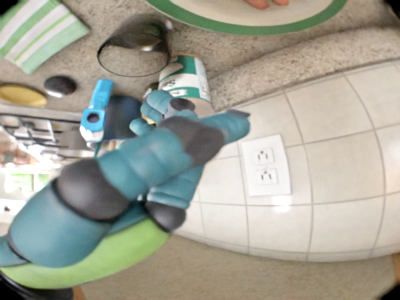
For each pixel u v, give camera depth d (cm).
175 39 18.4
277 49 20.8
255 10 11.5
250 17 12.8
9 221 106.0
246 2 9.5
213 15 12.6
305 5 8.0
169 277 14.8
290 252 16.8
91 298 5.2
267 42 19.2
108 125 30.5
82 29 10.5
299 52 18.1
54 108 32.0
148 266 18.0
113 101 32.3
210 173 30.7
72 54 15.8
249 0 8.8
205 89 21.9
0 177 251.3
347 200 13.8
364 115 13.2
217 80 30.4
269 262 17.1
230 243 24.7
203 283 13.2
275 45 19.7
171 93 20.1
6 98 16.5
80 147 45.7
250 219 23.3
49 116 37.3
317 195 16.9
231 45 20.6
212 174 30.3
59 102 29.9
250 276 13.9
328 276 8.0
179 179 5.6
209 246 27.4
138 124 10.7
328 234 14.0
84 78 23.8
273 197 21.4
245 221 23.8
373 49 8.5
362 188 12.6
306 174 18.6
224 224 26.6
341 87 15.2
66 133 44.4
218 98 29.7
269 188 21.6
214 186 29.6
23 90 18.3
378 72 10.1
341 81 15.1
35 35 6.8
